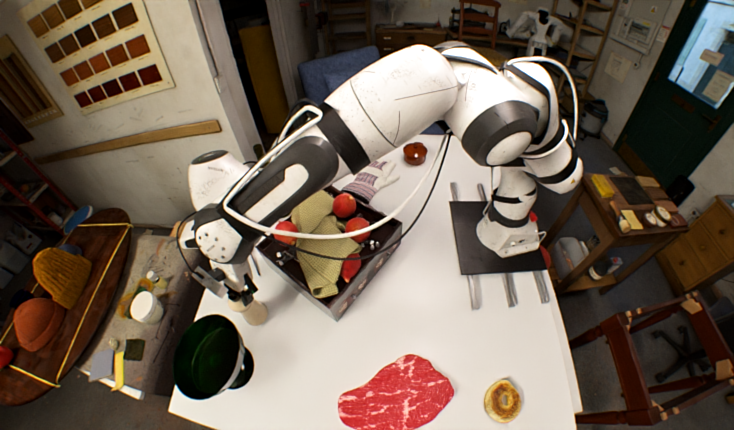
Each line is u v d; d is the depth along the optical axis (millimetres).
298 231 770
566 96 2897
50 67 732
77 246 767
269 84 2239
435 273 756
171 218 1751
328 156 277
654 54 1659
